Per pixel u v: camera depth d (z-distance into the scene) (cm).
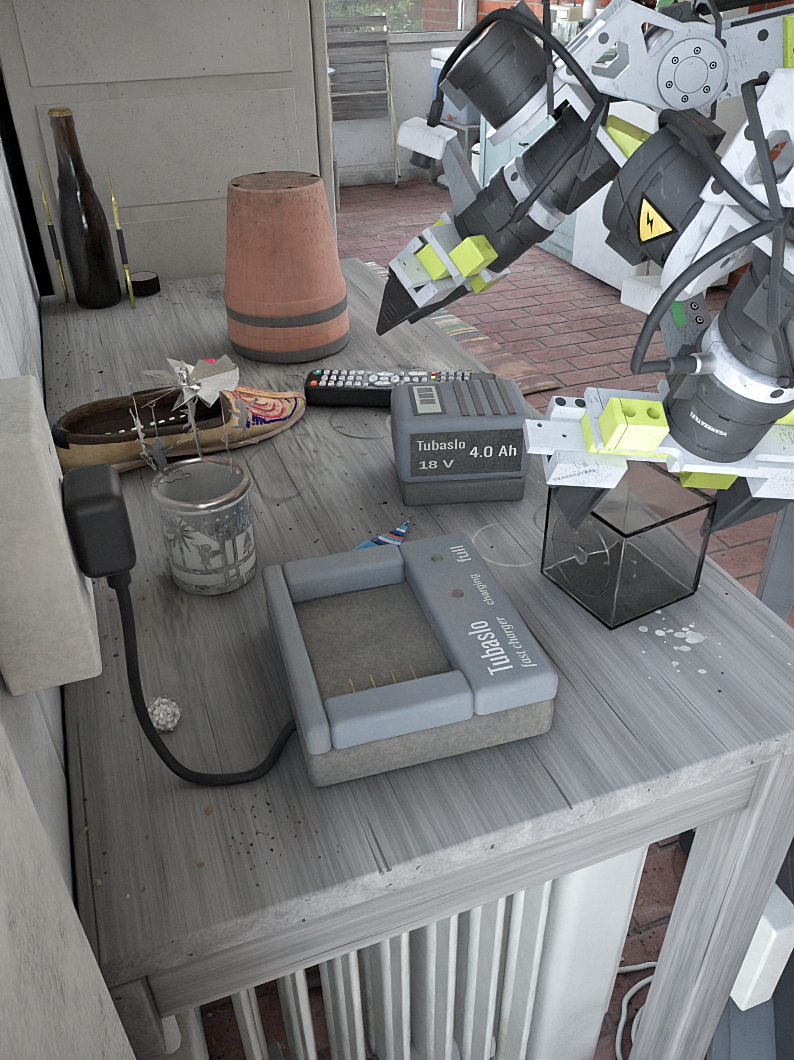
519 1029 87.5
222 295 114.4
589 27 59.1
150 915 39.8
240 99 114.9
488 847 43.7
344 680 48.4
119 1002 39.7
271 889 40.8
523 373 286.9
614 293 356.9
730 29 52.8
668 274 41.8
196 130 115.0
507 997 87.8
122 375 92.5
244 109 115.7
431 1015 83.4
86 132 110.5
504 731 46.8
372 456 76.4
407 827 43.6
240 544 58.9
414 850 42.5
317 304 91.5
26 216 129.0
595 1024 91.4
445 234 62.2
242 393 78.9
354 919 45.2
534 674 45.7
